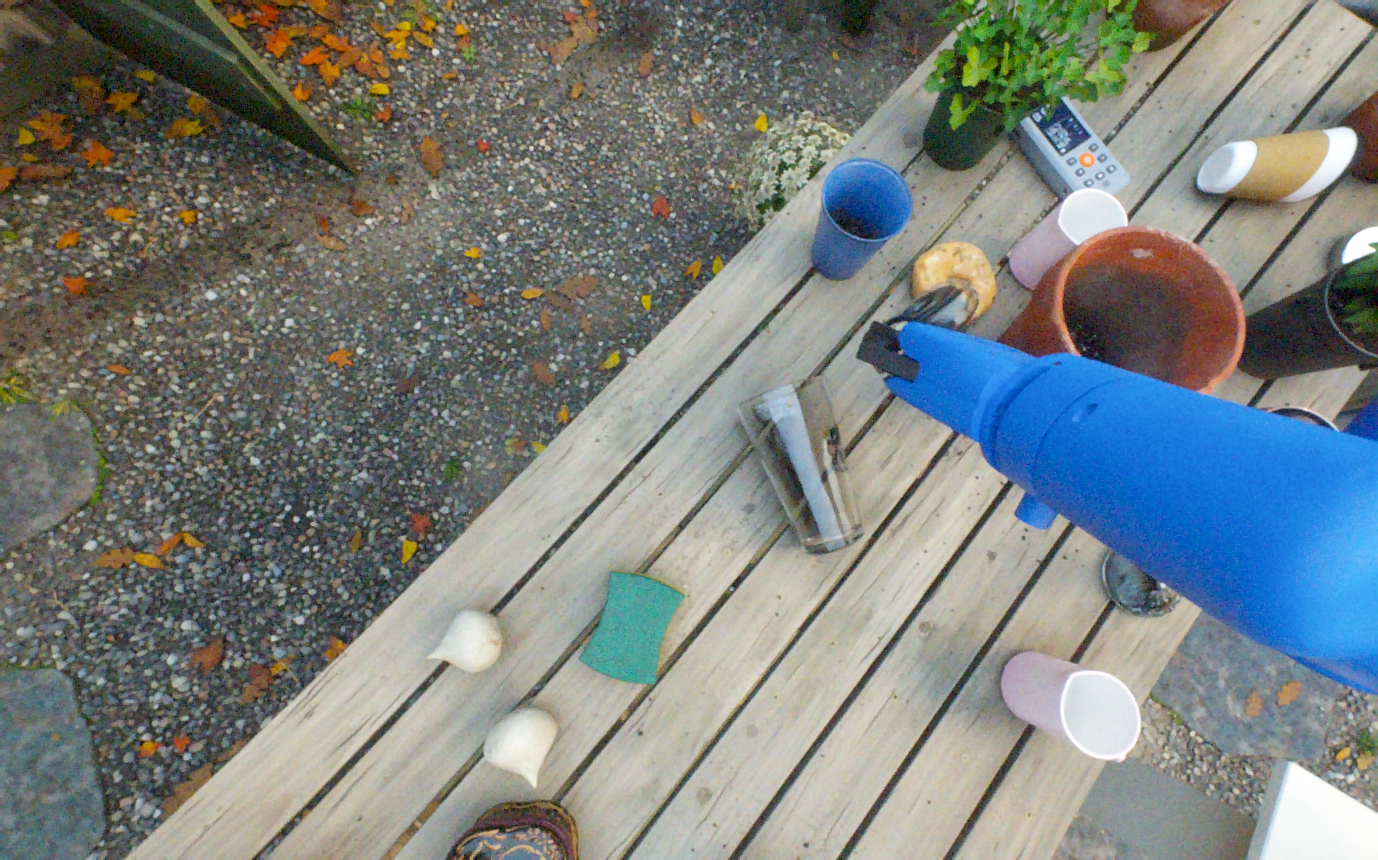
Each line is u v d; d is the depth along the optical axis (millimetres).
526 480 489
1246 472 176
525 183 1405
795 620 489
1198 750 1313
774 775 465
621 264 1394
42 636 1143
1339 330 501
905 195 472
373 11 1452
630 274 1391
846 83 1553
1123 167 609
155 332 1263
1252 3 659
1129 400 220
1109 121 617
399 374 1294
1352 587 157
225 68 1082
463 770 888
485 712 453
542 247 1378
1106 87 454
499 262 1366
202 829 424
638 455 515
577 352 1342
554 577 476
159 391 1237
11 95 1318
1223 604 180
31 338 1233
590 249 1388
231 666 1159
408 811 436
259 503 1214
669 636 477
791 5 1505
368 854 429
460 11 1478
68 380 1226
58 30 1352
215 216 1314
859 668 487
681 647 952
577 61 1482
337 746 439
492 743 406
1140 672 510
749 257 548
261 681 1147
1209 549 178
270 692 1155
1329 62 653
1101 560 526
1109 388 231
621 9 1523
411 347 1306
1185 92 632
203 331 1270
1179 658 1338
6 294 1249
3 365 1222
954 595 507
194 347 1263
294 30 1409
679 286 1398
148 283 1278
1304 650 174
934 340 313
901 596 502
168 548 1178
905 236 569
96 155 1310
